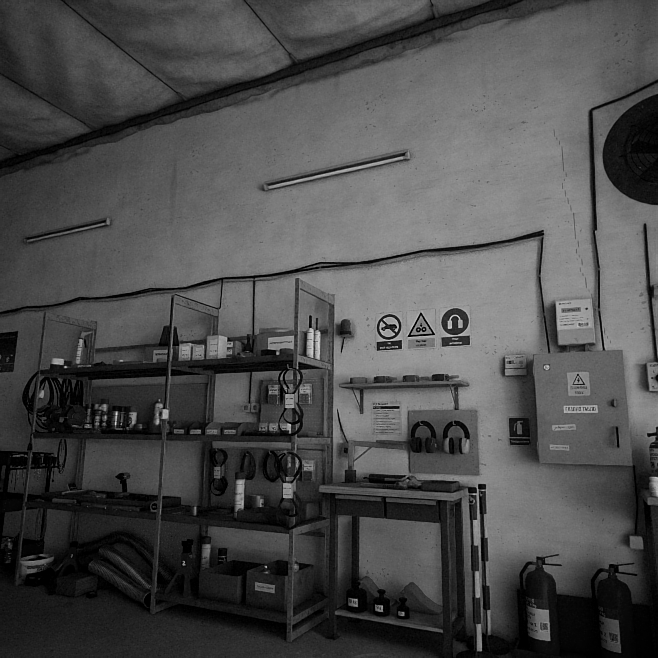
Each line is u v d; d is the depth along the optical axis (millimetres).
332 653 2960
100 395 4844
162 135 5185
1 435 5480
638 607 2892
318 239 4203
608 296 3230
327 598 3553
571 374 3076
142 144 5289
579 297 3300
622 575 2962
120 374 4547
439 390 3582
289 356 3444
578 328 3194
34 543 4642
